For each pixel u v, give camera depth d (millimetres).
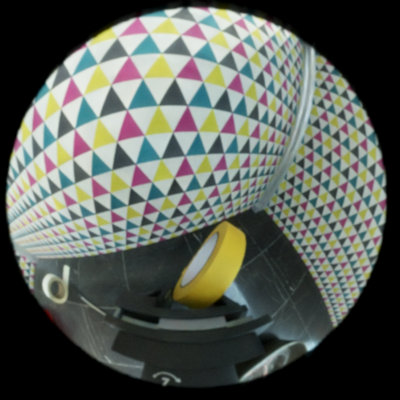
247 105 111
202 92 85
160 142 112
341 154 77
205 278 63
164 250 252
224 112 112
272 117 138
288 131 179
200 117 108
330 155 112
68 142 50
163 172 142
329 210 140
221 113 112
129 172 119
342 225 94
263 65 56
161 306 51
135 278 186
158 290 74
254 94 98
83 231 133
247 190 278
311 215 200
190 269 136
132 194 143
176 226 251
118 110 66
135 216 174
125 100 62
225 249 76
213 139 137
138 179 132
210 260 77
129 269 198
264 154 203
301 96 99
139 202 158
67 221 100
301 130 155
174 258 240
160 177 146
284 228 303
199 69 61
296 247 252
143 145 106
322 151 132
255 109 119
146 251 242
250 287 188
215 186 209
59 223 89
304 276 173
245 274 215
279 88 90
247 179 241
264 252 257
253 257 248
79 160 72
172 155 131
